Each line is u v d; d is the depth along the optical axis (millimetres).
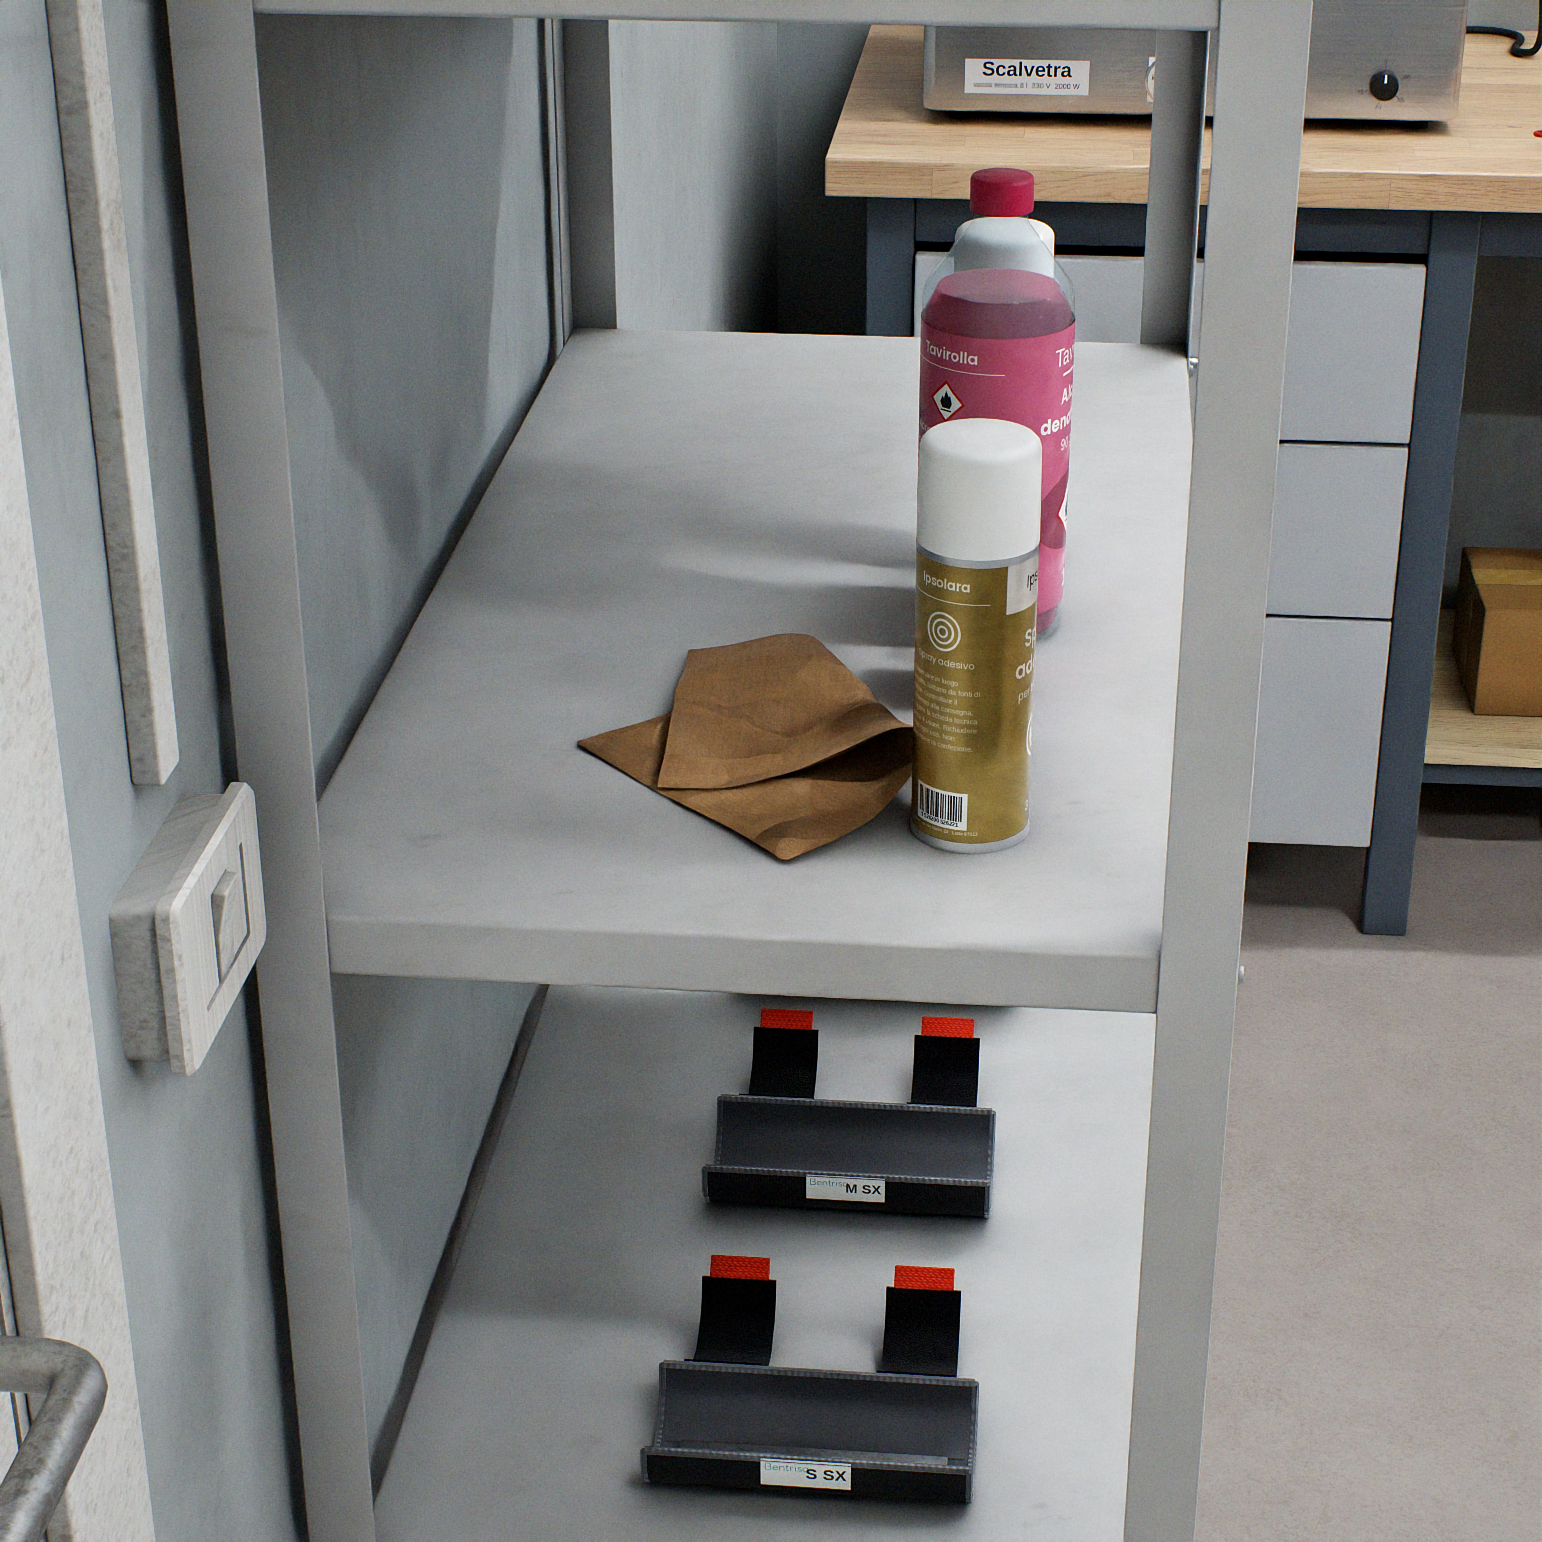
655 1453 1624
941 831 1398
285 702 1297
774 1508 1639
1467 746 3441
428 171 1698
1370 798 3279
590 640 1629
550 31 2072
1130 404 1987
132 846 1199
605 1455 1680
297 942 1351
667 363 2070
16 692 1024
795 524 1788
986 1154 1934
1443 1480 2513
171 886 1180
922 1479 1614
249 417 1239
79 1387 973
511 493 1837
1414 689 3232
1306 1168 2942
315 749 1493
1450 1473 2521
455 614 1663
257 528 1261
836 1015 2121
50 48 1063
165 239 1209
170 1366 1284
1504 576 3542
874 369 2056
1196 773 1267
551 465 1883
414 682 1578
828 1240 1870
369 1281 1667
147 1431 1254
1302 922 3399
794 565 1728
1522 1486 2505
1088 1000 1324
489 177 1877
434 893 1364
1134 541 1761
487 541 1764
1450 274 3026
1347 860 3537
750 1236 1874
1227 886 1290
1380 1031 3179
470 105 1808
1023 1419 1708
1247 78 1135
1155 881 1372
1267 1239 2832
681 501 1824
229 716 1333
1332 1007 3225
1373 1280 2772
